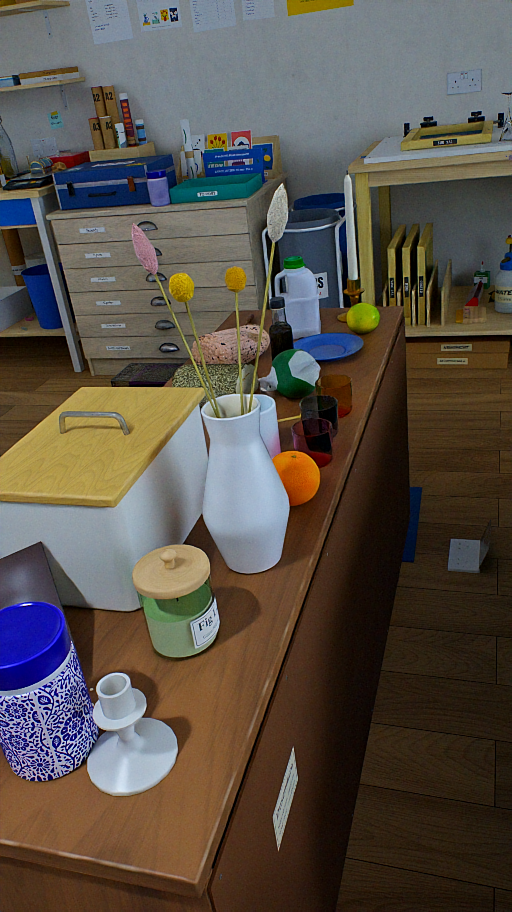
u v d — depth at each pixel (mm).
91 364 3772
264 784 740
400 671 1795
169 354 3595
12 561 845
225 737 701
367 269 3149
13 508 843
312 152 3644
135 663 802
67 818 646
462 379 3223
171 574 771
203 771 671
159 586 757
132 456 869
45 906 690
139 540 860
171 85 3676
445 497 2432
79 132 3918
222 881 629
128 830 629
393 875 1367
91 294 3554
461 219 3604
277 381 1321
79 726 681
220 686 758
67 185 3385
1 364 4129
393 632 1914
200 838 614
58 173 3381
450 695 1713
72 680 666
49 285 3786
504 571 2072
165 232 3299
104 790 662
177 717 729
